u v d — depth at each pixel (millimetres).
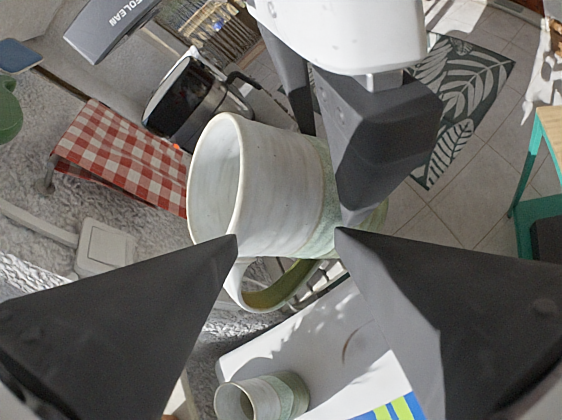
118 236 299
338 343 332
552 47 604
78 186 316
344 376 302
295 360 360
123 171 330
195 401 422
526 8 719
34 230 201
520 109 846
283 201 123
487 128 986
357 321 330
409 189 1206
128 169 339
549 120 288
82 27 52
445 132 1157
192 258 68
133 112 1540
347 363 309
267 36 130
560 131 262
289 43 58
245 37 3444
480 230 888
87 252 244
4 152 197
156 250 382
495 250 807
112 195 375
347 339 326
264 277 587
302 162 132
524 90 831
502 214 830
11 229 173
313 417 293
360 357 302
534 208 623
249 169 110
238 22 3221
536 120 339
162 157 442
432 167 1154
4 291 178
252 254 142
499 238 809
